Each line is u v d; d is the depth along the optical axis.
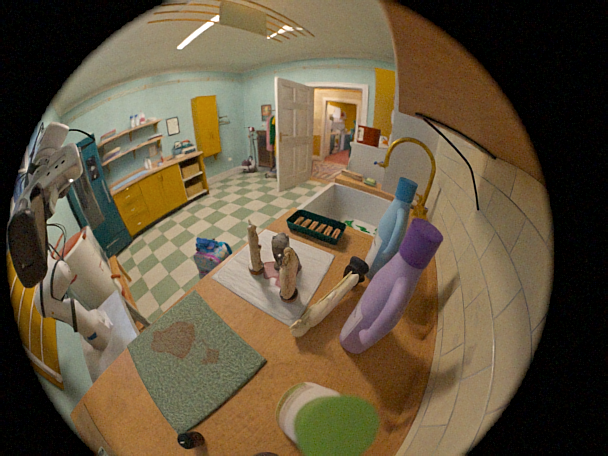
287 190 3.101
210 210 2.626
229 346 0.319
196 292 0.420
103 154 1.361
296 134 2.598
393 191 0.902
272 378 0.274
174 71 1.438
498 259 0.113
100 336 0.353
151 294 1.419
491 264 0.132
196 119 2.399
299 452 0.153
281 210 2.532
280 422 0.131
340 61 1.548
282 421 0.121
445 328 0.225
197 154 2.466
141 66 0.757
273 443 0.170
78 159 0.092
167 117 2.016
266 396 0.246
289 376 0.277
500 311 0.078
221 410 0.217
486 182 0.155
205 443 0.153
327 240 0.555
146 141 1.817
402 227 0.294
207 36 0.737
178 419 0.179
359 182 1.039
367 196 1.008
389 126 1.532
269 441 0.173
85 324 0.292
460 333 0.165
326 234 0.601
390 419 0.173
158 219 2.444
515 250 0.066
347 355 0.301
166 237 2.136
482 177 0.170
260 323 0.366
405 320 0.341
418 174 0.731
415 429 0.104
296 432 0.058
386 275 0.206
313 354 0.310
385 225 0.353
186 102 2.118
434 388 0.146
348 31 0.663
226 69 2.176
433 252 0.145
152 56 0.665
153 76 1.215
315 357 0.305
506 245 0.092
